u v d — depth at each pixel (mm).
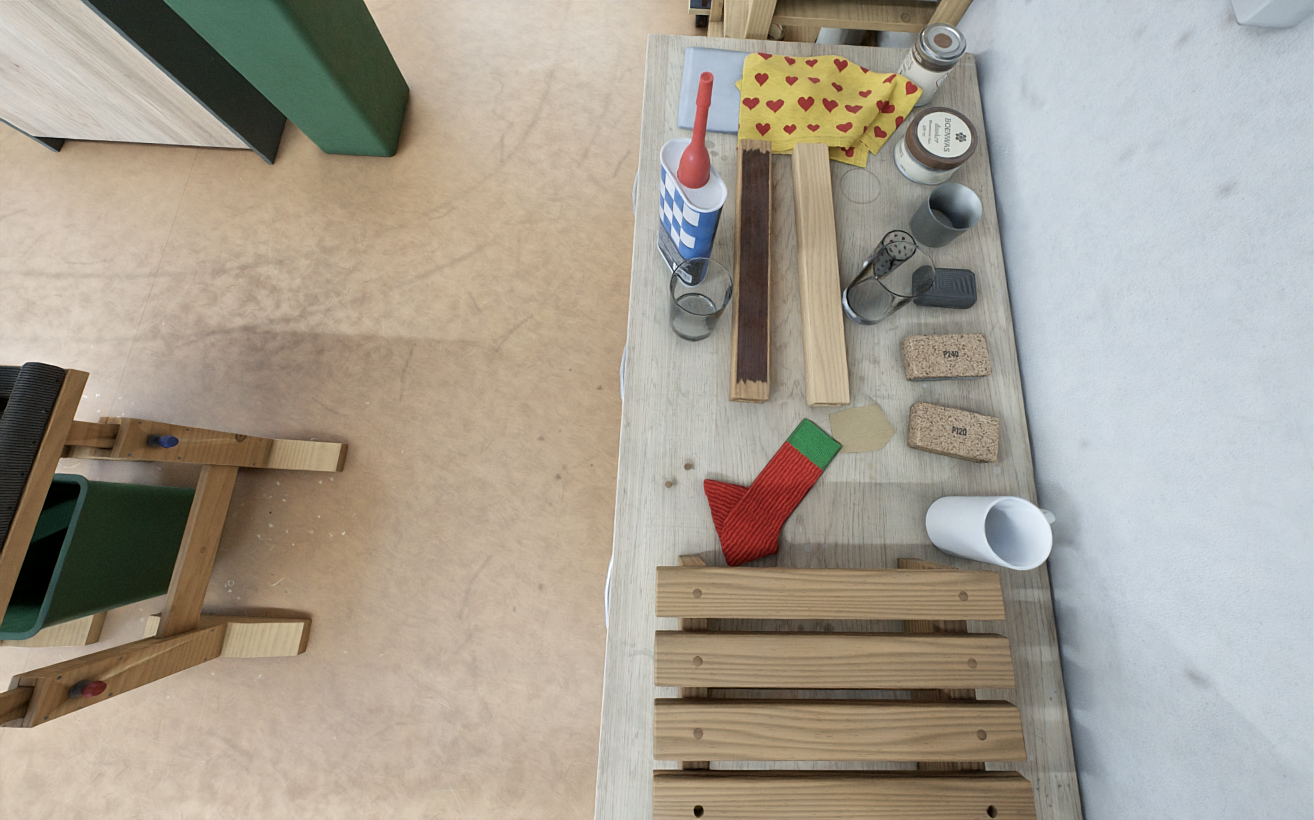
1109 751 464
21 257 1454
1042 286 574
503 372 1401
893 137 669
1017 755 406
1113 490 473
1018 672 506
